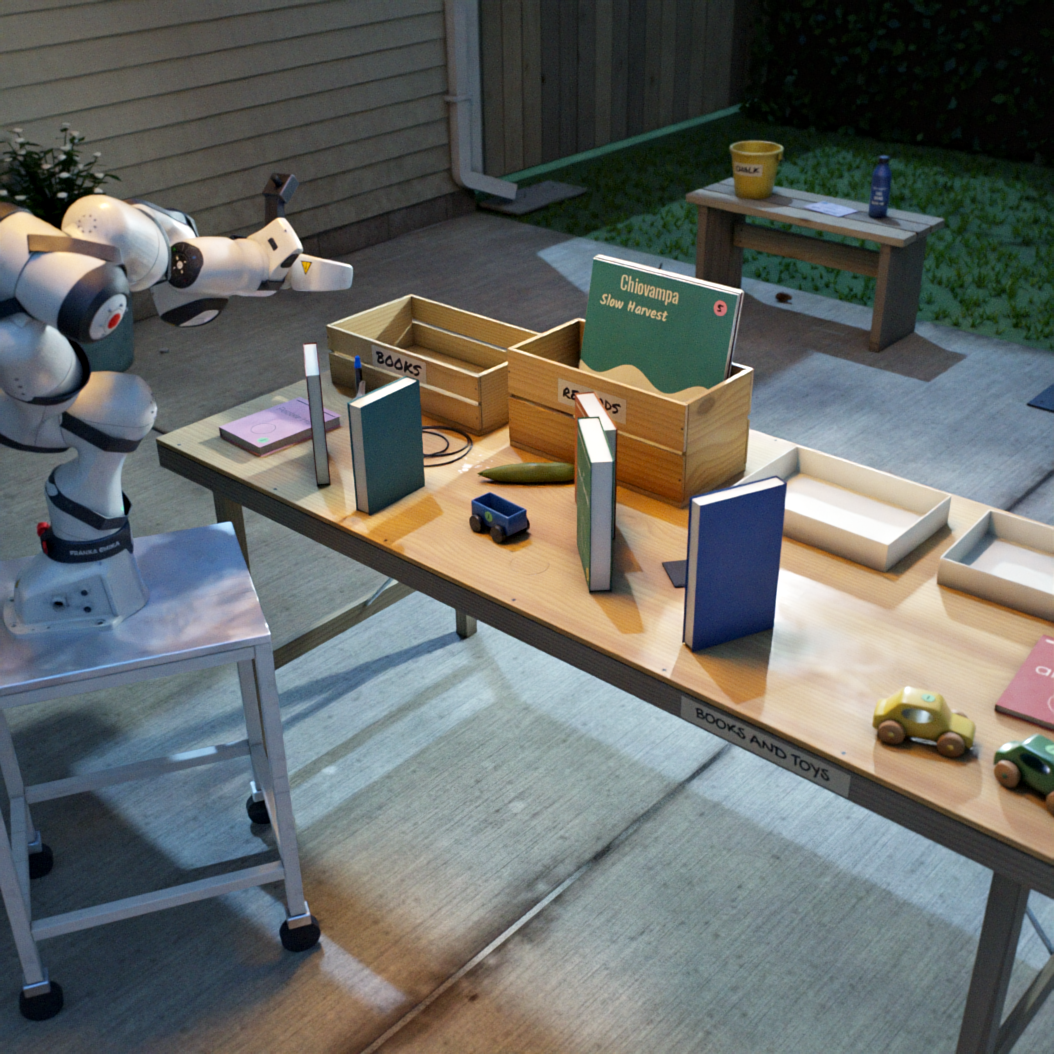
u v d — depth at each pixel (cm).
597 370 249.3
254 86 527.5
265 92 531.7
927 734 170.6
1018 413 435.3
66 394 184.9
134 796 278.2
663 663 188.6
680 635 194.6
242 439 250.7
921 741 172.6
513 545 217.9
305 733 295.6
